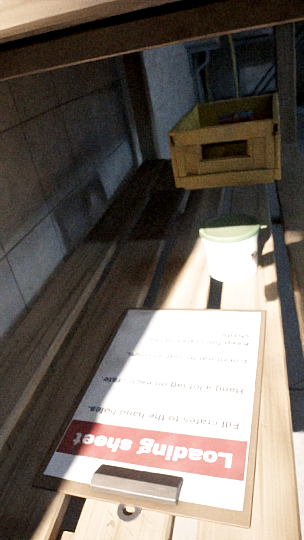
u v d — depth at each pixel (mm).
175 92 2456
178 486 375
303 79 3728
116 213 1071
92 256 871
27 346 633
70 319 684
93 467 419
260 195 996
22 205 797
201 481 384
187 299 664
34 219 838
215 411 453
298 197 943
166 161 1479
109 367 550
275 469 385
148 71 1830
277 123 680
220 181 761
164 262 1433
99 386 521
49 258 891
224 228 670
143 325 618
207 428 435
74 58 166
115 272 790
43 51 167
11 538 371
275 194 1790
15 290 761
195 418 450
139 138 1459
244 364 508
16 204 777
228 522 347
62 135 976
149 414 467
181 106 2639
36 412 508
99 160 1202
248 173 739
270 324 572
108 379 530
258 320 577
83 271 818
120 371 539
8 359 613
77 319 1011
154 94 1921
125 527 363
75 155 1043
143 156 1492
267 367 502
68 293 753
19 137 795
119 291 726
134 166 1547
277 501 358
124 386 513
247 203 967
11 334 742
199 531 348
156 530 355
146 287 731
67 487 405
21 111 805
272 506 355
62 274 824
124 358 560
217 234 655
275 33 1195
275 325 568
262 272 693
